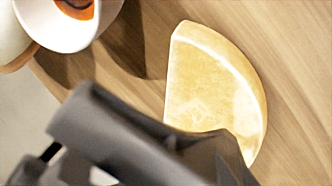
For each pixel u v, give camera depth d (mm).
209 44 157
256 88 163
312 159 199
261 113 165
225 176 121
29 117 483
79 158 67
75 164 66
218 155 135
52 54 248
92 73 240
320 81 165
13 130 450
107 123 72
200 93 171
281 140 201
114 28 206
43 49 250
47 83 274
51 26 171
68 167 64
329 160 193
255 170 227
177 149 116
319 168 200
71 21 177
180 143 111
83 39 150
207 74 162
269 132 202
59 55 245
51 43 164
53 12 175
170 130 96
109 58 224
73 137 77
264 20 161
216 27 176
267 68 176
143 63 213
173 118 189
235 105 166
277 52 168
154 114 237
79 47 154
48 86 276
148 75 218
